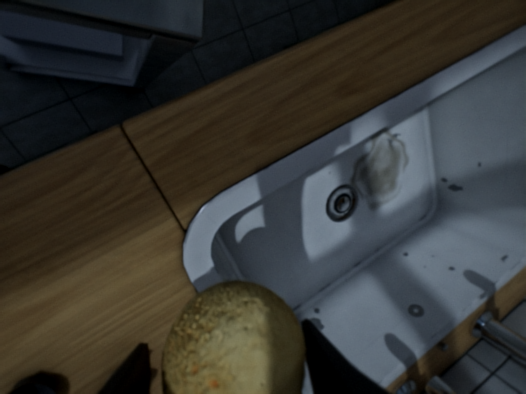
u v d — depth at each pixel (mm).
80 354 205
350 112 240
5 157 834
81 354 205
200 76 985
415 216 552
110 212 186
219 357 73
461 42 269
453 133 465
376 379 378
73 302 193
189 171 199
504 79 374
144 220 196
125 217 191
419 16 241
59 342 197
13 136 828
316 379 86
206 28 951
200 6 186
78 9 162
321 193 443
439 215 559
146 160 186
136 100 928
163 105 191
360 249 515
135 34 204
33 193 166
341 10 1125
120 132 176
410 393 394
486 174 457
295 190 422
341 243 491
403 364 386
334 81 226
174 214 207
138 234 198
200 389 74
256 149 215
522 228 456
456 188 513
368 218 501
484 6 268
